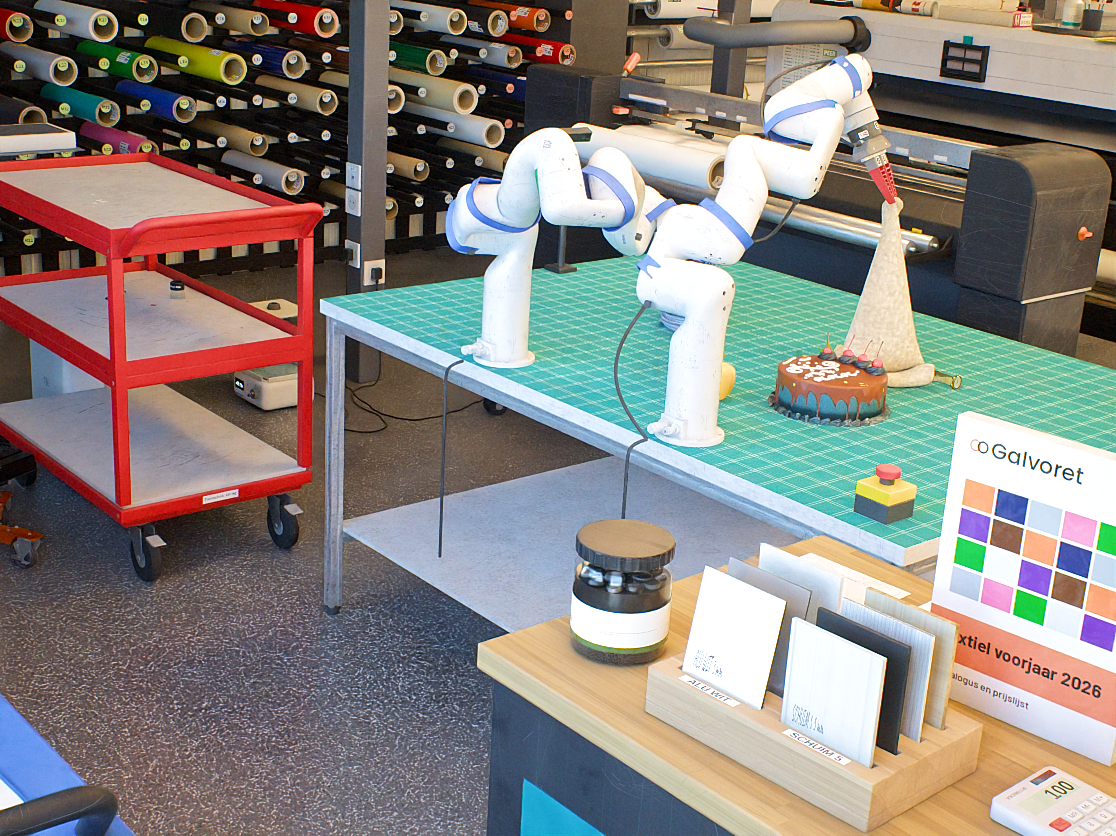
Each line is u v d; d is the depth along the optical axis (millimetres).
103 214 3904
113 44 6316
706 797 1441
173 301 4388
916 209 4105
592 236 5296
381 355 5625
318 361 5833
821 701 1421
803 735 1438
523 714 1663
